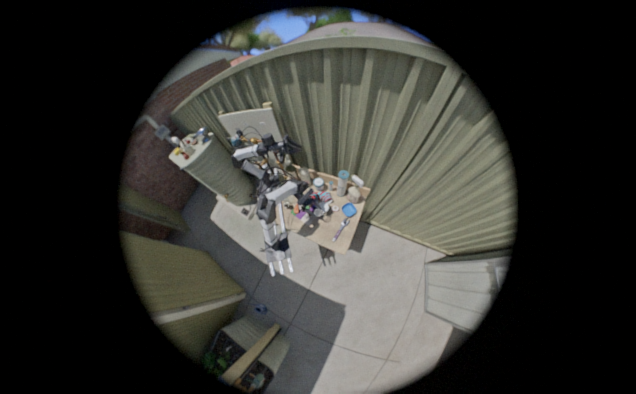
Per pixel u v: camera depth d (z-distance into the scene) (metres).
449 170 0.496
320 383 0.758
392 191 0.910
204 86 0.566
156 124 1.040
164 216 1.454
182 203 2.240
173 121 1.346
